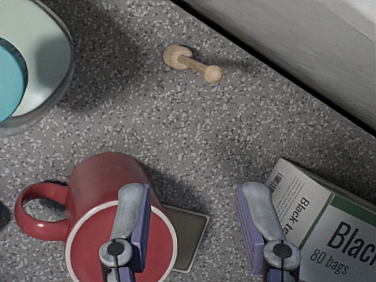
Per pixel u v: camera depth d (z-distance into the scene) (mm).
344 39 221
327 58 280
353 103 378
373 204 427
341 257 338
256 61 386
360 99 343
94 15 357
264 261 143
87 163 367
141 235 155
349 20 126
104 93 371
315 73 351
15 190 377
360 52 226
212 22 433
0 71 169
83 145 378
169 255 302
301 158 412
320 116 406
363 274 344
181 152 393
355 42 216
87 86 368
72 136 375
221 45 378
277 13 249
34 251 391
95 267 297
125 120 379
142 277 304
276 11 246
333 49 251
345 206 329
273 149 406
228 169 403
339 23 203
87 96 370
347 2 115
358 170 424
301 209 350
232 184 407
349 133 414
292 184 374
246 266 427
